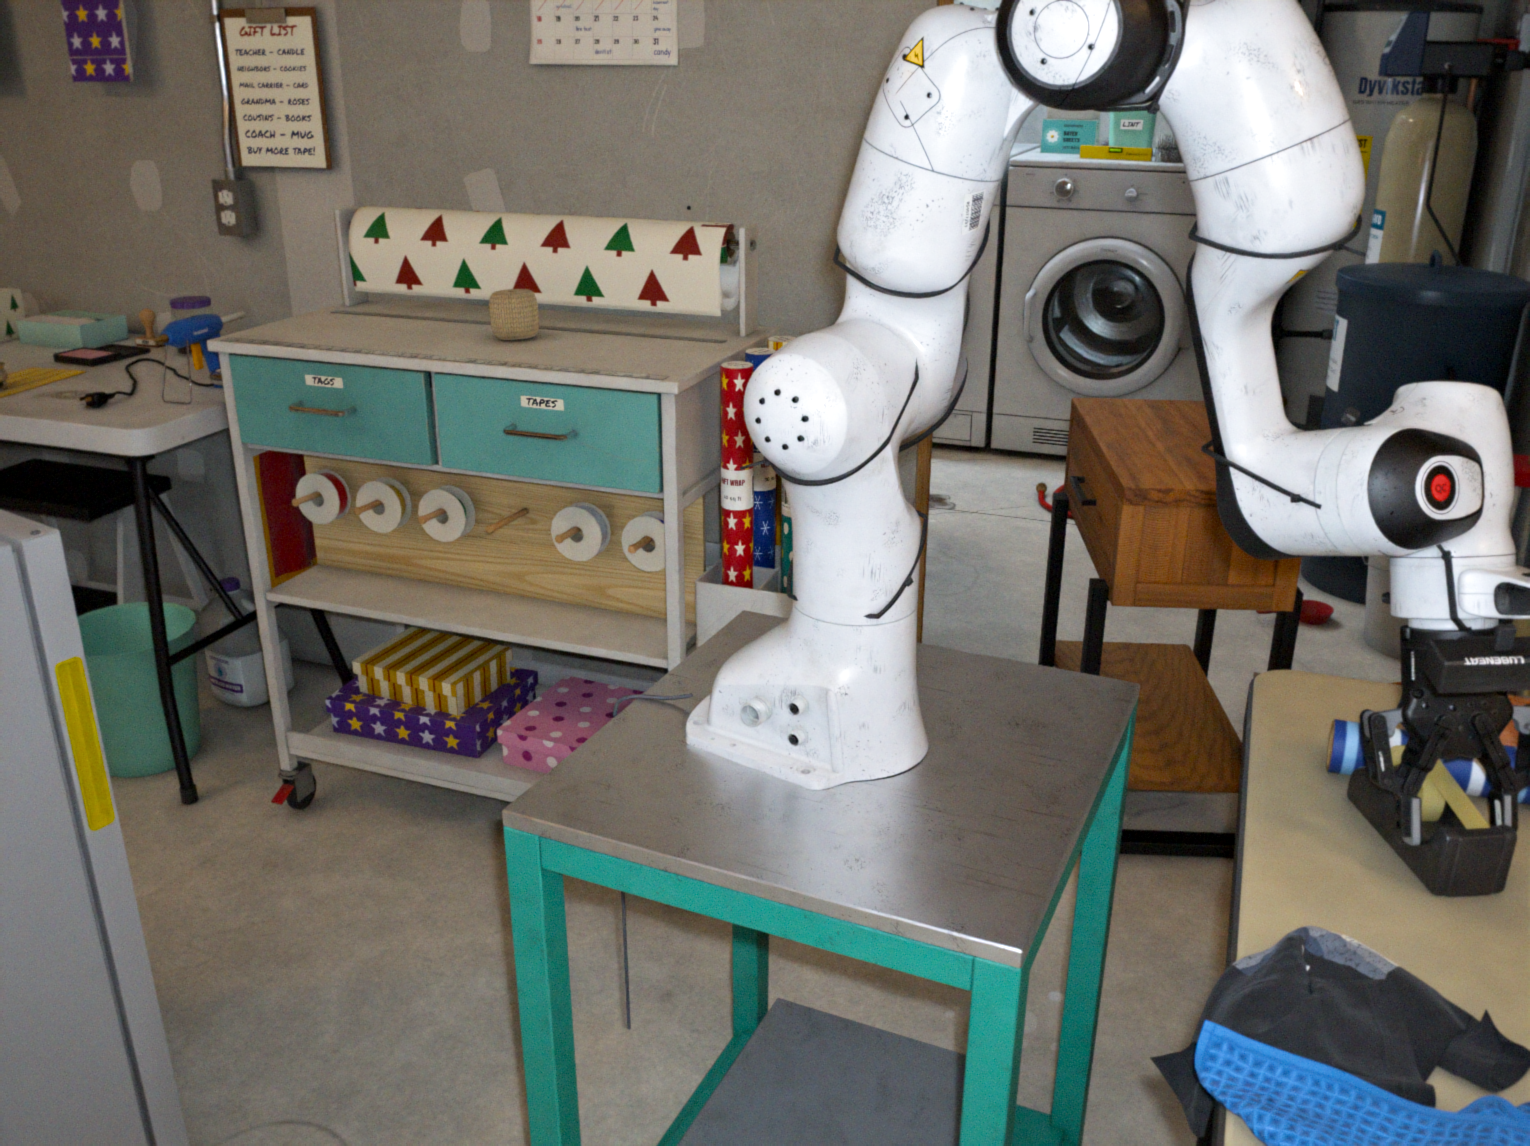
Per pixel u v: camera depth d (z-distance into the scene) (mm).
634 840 1063
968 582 3483
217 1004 1931
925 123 938
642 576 2137
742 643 1416
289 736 2349
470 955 2043
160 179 2676
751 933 1616
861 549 1087
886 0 2066
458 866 2266
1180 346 4196
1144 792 2499
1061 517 2551
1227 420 1007
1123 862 2283
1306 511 962
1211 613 2602
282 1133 1700
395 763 2280
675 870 1045
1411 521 911
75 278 2847
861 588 1102
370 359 1985
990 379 4515
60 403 2264
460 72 2362
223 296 2722
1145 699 2480
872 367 1010
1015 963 939
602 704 2369
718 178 2264
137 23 2565
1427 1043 834
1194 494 2019
